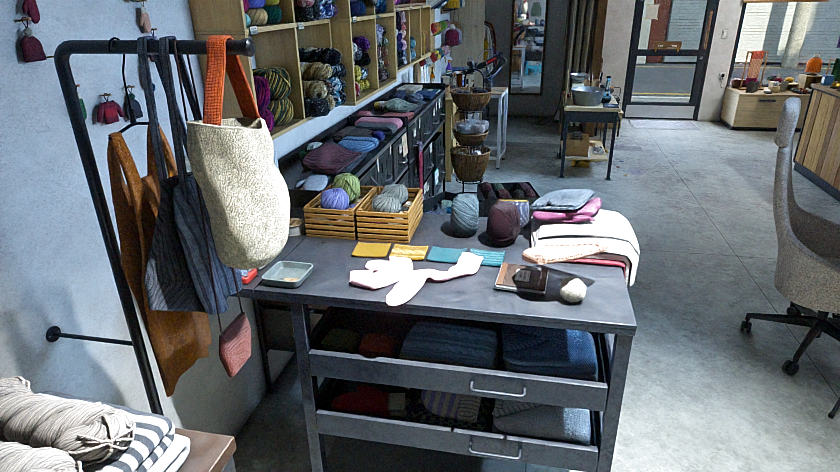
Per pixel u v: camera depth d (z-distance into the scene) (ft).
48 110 4.571
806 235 9.877
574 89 18.492
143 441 2.908
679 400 8.537
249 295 5.347
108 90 5.190
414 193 6.903
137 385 5.860
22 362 4.493
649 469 7.316
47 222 4.635
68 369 4.954
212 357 7.241
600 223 5.881
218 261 4.198
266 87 6.871
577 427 5.453
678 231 14.512
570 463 5.355
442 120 15.714
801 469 7.278
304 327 5.390
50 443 2.697
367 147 9.460
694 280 12.053
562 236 5.790
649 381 8.963
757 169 19.384
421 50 15.379
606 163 20.338
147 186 4.006
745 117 24.407
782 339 9.979
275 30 7.564
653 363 9.394
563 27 26.286
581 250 4.763
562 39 26.507
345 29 8.735
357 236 6.414
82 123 3.828
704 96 26.247
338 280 5.443
